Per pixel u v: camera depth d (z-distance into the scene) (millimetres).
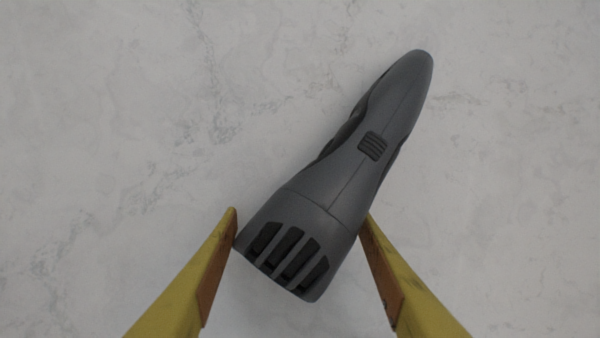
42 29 157
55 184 147
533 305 168
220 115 162
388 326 157
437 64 183
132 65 160
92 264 144
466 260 167
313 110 169
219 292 149
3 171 145
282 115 166
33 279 140
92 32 160
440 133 177
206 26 168
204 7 170
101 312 142
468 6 192
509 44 191
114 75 158
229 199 156
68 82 155
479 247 169
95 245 145
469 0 193
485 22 192
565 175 183
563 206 179
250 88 166
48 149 149
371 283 159
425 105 178
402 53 181
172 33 165
